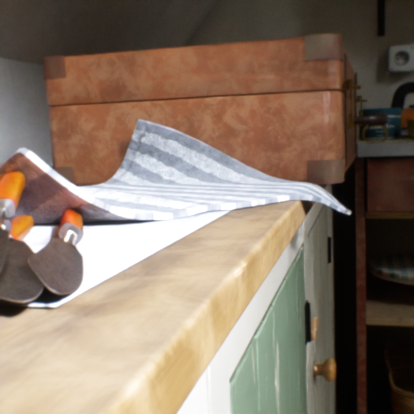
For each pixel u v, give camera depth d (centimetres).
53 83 67.1
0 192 29.9
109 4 126.1
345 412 183.4
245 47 60.7
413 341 166.8
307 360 73.3
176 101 63.5
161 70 63.5
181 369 17.3
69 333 17.8
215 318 21.2
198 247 30.1
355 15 169.3
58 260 23.6
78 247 30.6
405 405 135.4
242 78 61.3
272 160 61.7
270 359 45.7
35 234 35.3
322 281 98.6
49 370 15.0
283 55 59.8
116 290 22.4
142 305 20.3
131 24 141.6
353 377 185.4
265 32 176.3
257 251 29.6
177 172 64.1
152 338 17.0
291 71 59.9
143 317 19.0
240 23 177.7
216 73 61.9
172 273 24.8
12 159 35.1
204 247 30.0
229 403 32.0
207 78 62.3
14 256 23.6
